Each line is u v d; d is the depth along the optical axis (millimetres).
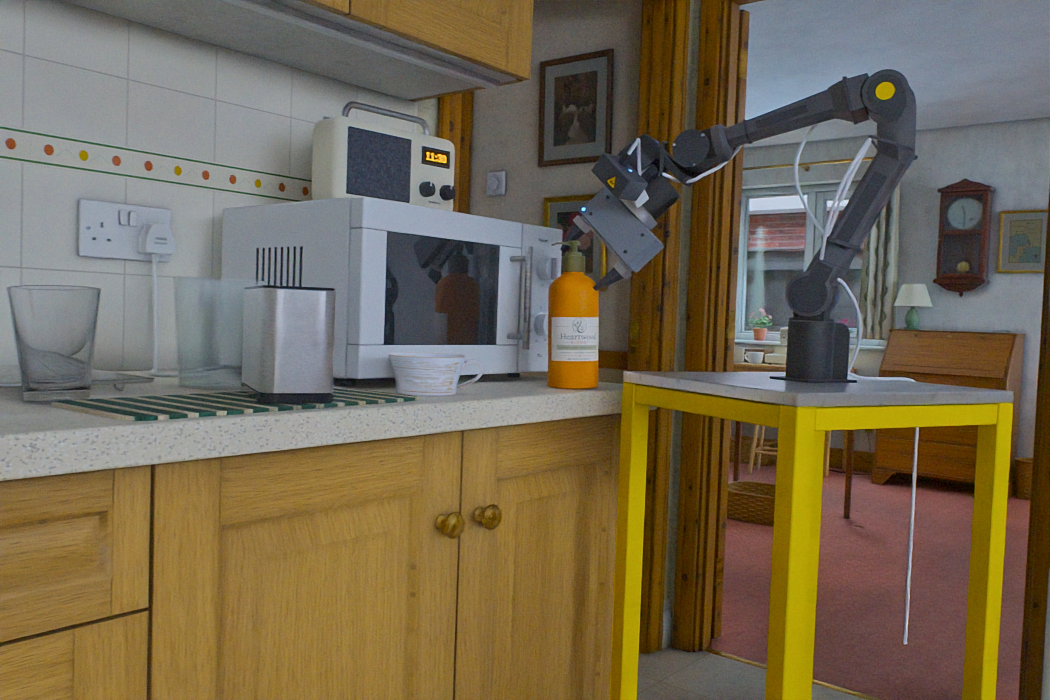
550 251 1554
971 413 1167
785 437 1037
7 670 756
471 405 1136
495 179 3209
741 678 2557
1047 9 3746
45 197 1301
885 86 1179
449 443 1159
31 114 1280
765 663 2677
